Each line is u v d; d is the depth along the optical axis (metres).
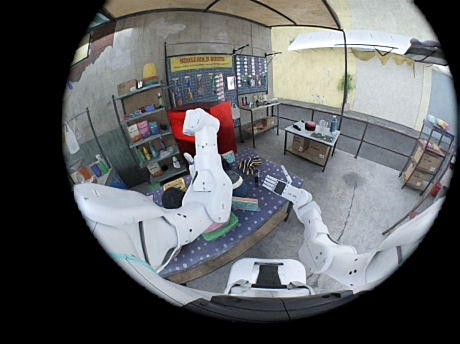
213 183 0.272
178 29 1.163
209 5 1.071
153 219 0.085
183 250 0.258
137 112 0.983
